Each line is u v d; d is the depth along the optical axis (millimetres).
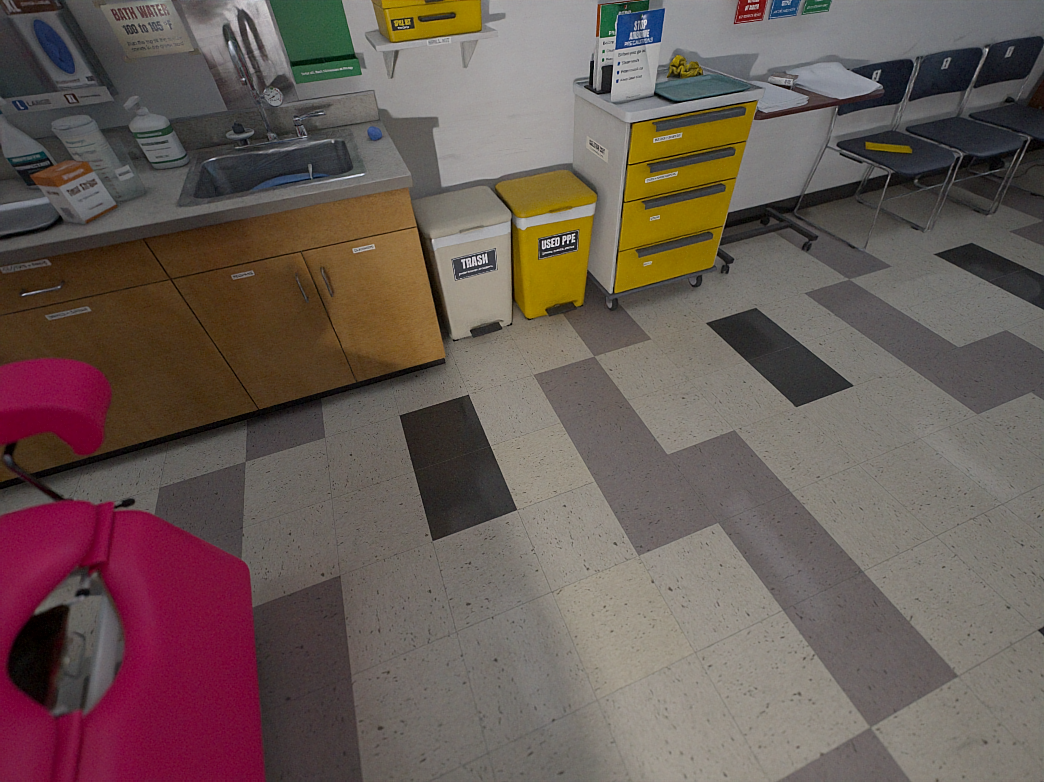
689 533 1564
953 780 1108
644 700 1244
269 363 1781
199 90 1644
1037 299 2344
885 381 2002
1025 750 1141
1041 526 1530
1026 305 2315
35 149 1470
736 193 2828
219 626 1169
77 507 1019
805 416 1888
